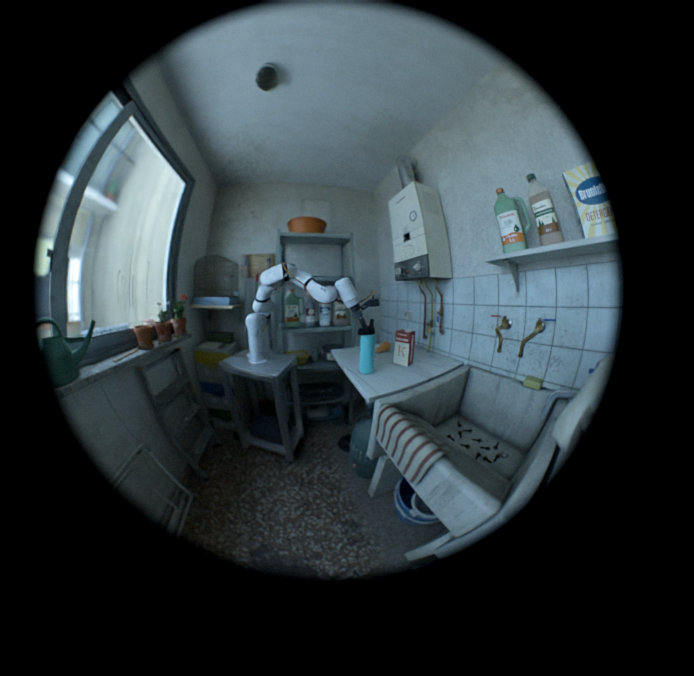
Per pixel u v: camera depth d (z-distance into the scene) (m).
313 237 1.346
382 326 1.626
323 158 1.179
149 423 0.332
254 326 0.939
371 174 1.387
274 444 0.834
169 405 0.531
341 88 0.487
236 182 1.365
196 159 0.800
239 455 0.737
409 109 0.569
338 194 1.624
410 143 0.889
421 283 0.997
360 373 0.748
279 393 0.785
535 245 0.299
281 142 0.944
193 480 0.337
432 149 0.749
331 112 0.685
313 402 1.199
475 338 0.624
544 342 0.248
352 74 0.379
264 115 0.651
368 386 0.616
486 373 0.483
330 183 1.577
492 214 0.492
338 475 0.662
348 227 1.631
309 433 1.136
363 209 1.679
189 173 0.772
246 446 0.822
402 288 1.314
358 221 1.659
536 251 0.229
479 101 0.240
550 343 0.218
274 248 1.471
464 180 0.600
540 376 0.224
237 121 0.641
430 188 0.800
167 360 0.680
